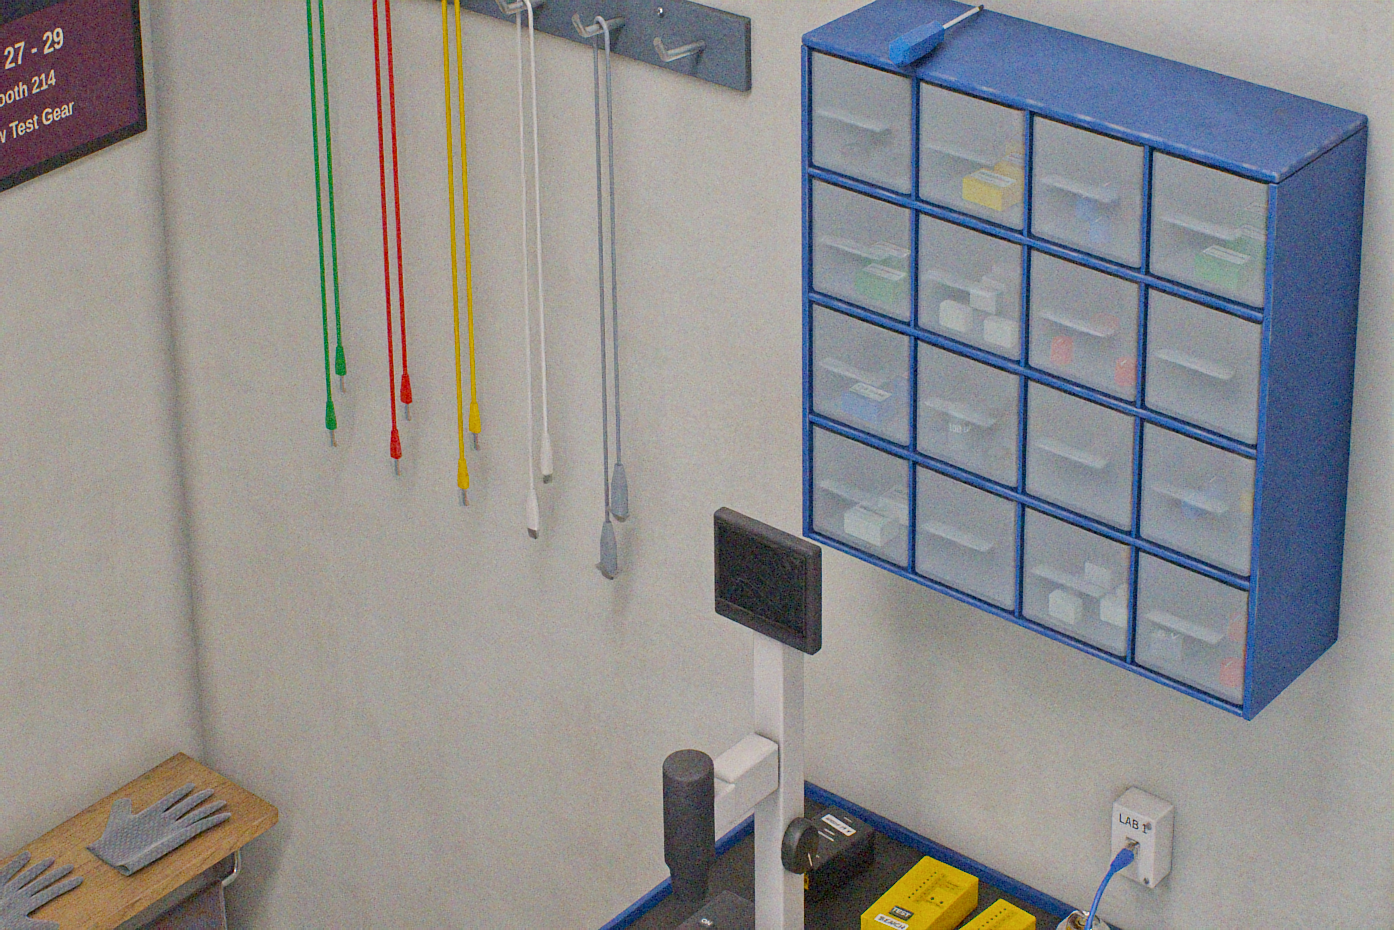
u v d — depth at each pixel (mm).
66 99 3450
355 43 3302
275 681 3716
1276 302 2387
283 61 3395
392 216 3335
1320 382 2481
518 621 3368
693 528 3137
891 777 3035
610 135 3004
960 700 2943
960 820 2985
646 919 2930
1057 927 2843
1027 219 2532
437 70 3222
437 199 3276
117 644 3708
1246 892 2760
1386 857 2640
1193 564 2503
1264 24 2505
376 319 3400
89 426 3600
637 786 3303
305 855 3771
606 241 3114
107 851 3632
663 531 3169
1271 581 2483
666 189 3036
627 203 3079
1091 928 2816
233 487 3671
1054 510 2591
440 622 3463
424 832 3588
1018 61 2577
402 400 3331
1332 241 2447
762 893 2818
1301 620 2546
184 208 3593
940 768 2985
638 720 3274
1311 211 2405
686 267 3045
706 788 2657
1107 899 2879
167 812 3693
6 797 3610
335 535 3555
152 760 3796
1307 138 2411
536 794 3426
